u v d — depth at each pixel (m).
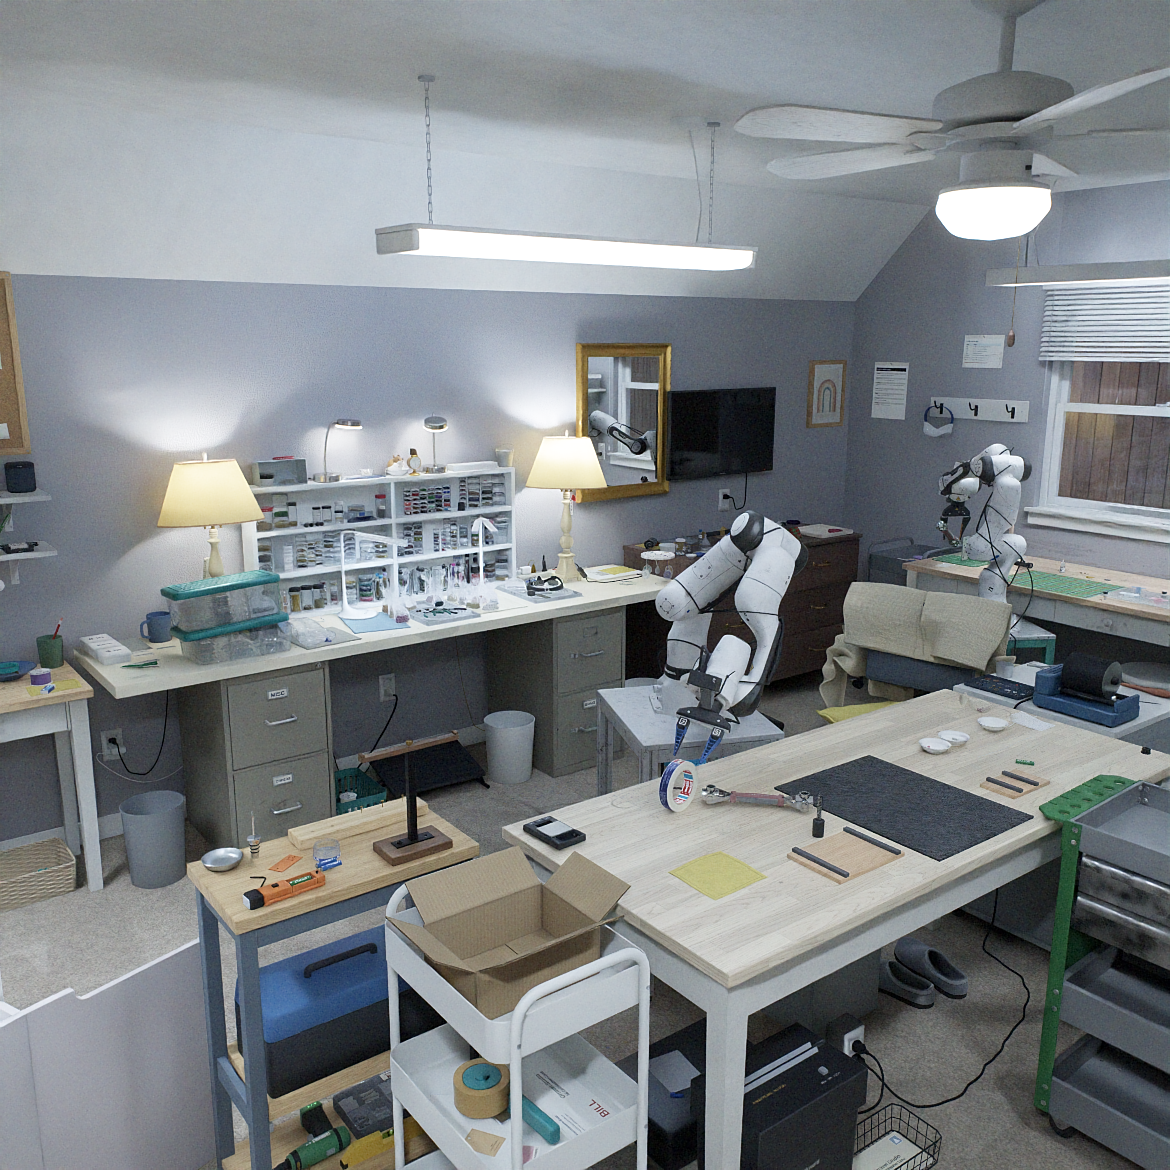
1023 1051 2.813
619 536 5.218
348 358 4.227
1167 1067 2.251
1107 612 4.393
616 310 4.965
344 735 4.513
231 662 3.611
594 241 3.037
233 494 3.722
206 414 3.939
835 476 6.091
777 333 5.613
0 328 3.492
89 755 3.518
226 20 2.279
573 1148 1.878
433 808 4.239
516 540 4.859
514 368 4.691
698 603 2.935
